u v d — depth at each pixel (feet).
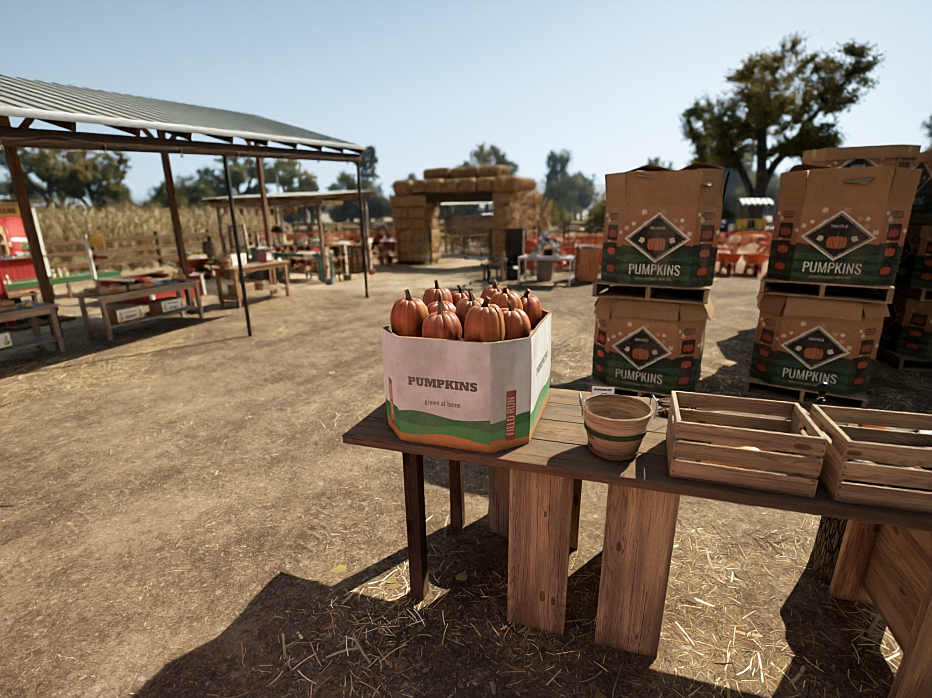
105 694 6.062
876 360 19.342
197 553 8.681
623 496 6.001
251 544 8.919
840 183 13.313
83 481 11.084
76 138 15.901
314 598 7.641
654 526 5.981
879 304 13.901
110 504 10.183
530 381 6.162
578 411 7.443
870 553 7.105
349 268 49.636
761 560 8.331
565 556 6.517
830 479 5.138
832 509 4.948
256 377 18.208
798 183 13.949
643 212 13.773
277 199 41.705
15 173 20.979
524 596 6.928
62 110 15.930
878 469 4.809
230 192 22.475
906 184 12.795
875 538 7.024
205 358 20.734
